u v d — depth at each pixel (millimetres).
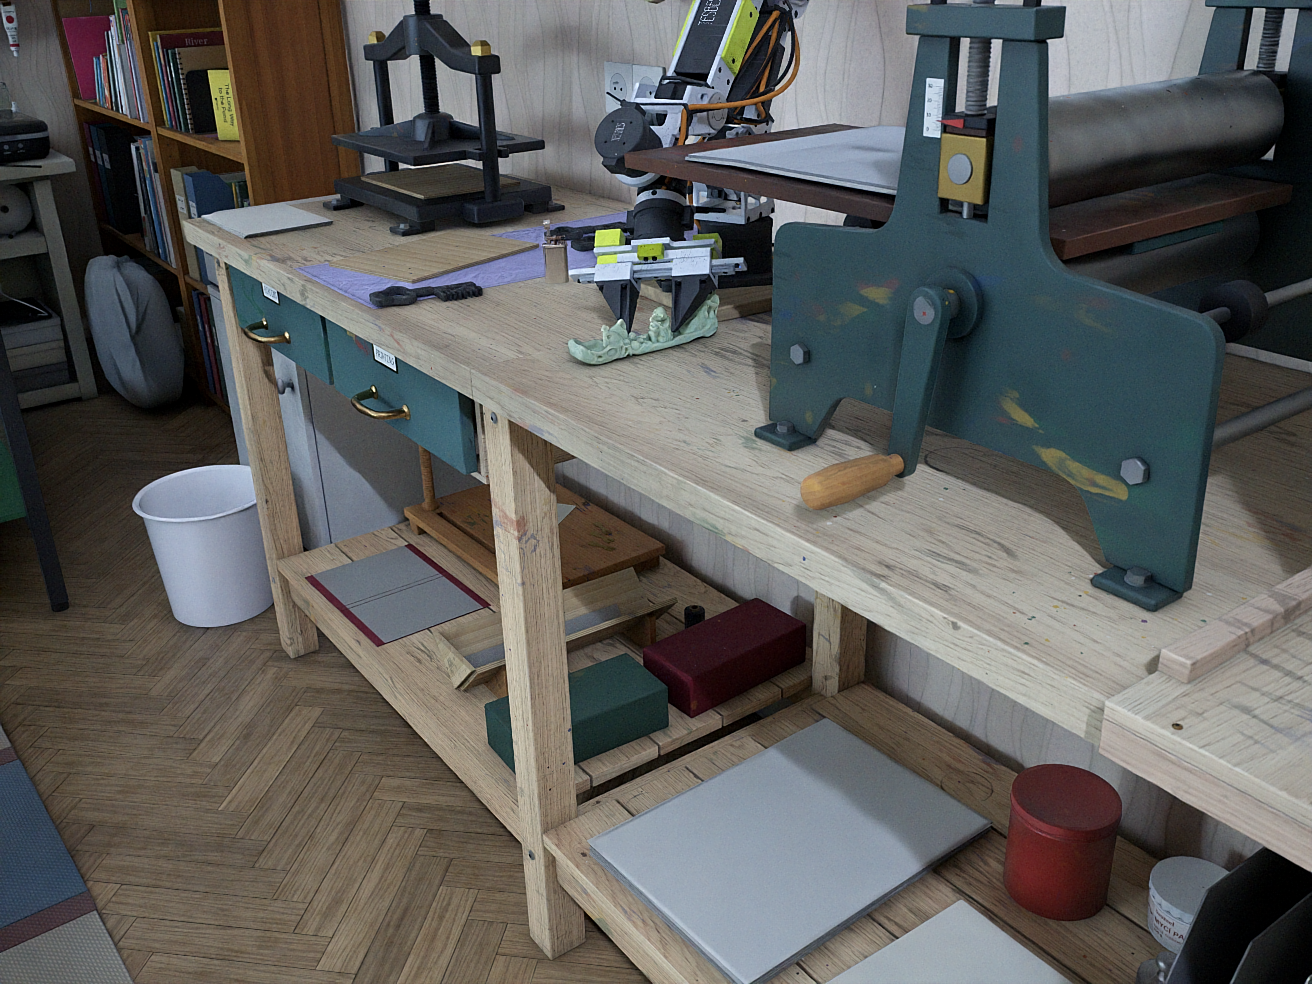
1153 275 985
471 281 1618
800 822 1561
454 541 2269
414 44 1992
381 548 2354
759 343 1368
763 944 1374
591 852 1545
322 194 2988
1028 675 765
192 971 1676
